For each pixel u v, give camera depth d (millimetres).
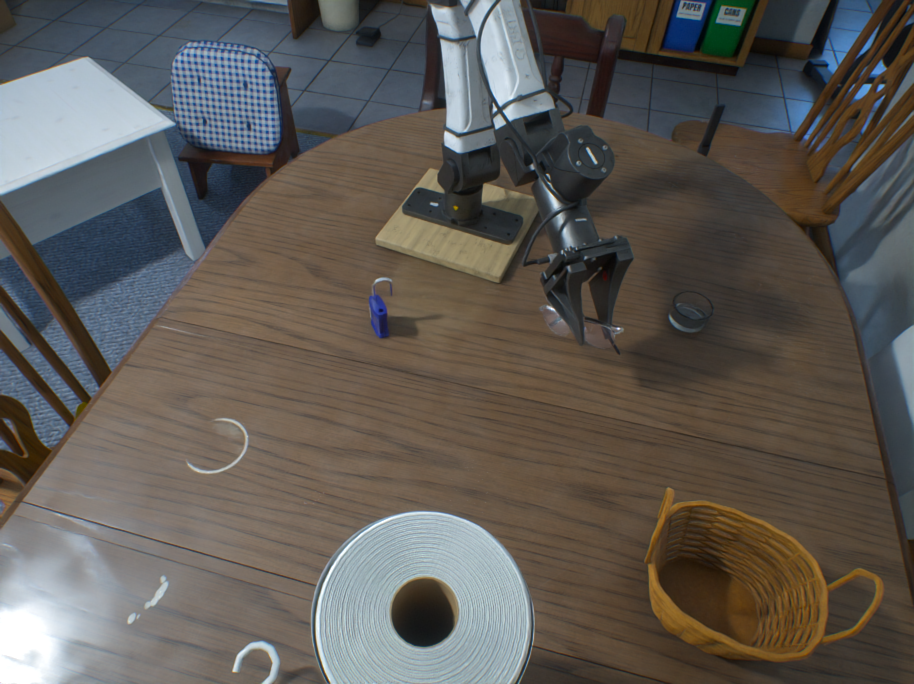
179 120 2119
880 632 658
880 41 1591
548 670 627
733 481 770
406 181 1152
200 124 2127
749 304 970
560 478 767
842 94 1700
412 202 1069
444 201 1030
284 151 2337
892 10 2654
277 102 2080
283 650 632
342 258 1012
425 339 906
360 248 1029
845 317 957
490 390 850
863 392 865
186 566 685
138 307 1950
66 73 1899
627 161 1214
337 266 1000
